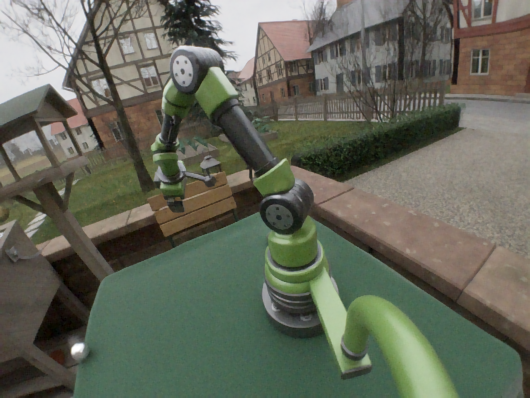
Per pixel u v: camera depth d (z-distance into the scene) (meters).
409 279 0.564
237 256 0.647
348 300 0.434
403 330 0.097
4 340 0.534
